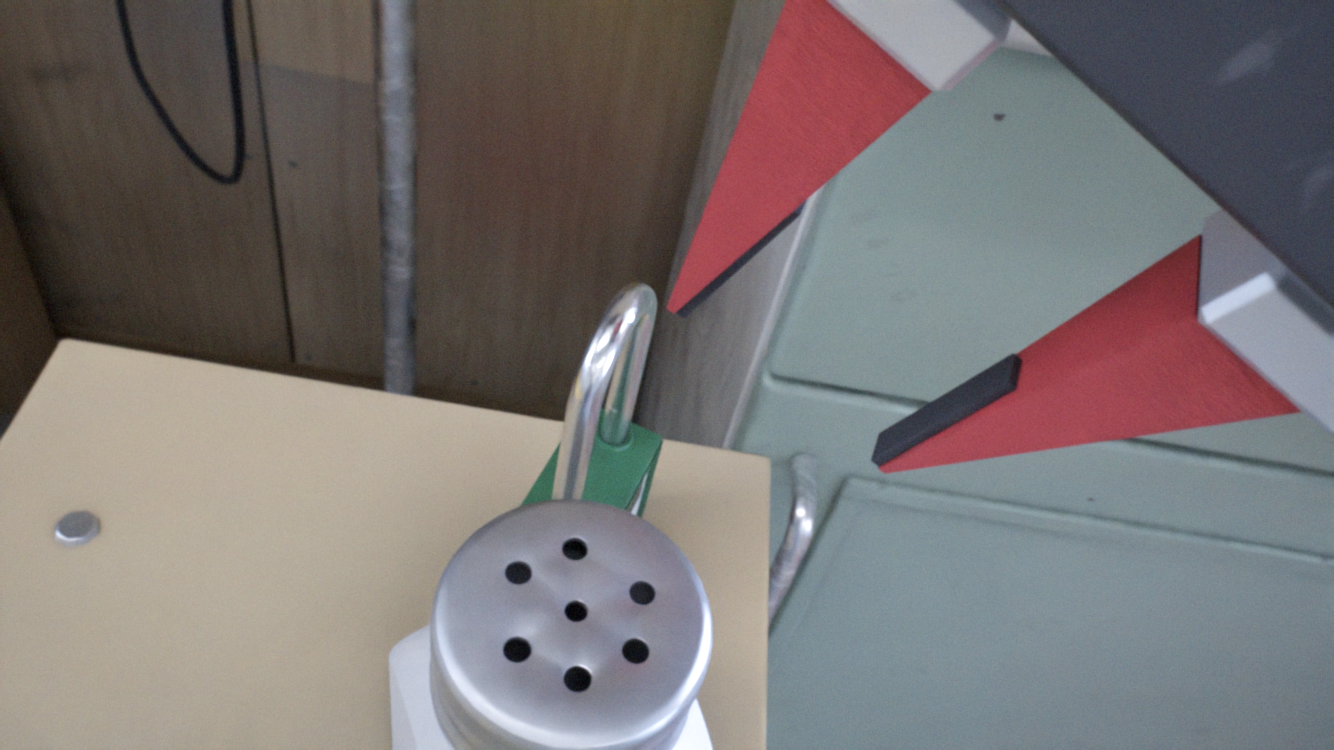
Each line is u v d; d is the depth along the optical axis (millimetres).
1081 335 161
